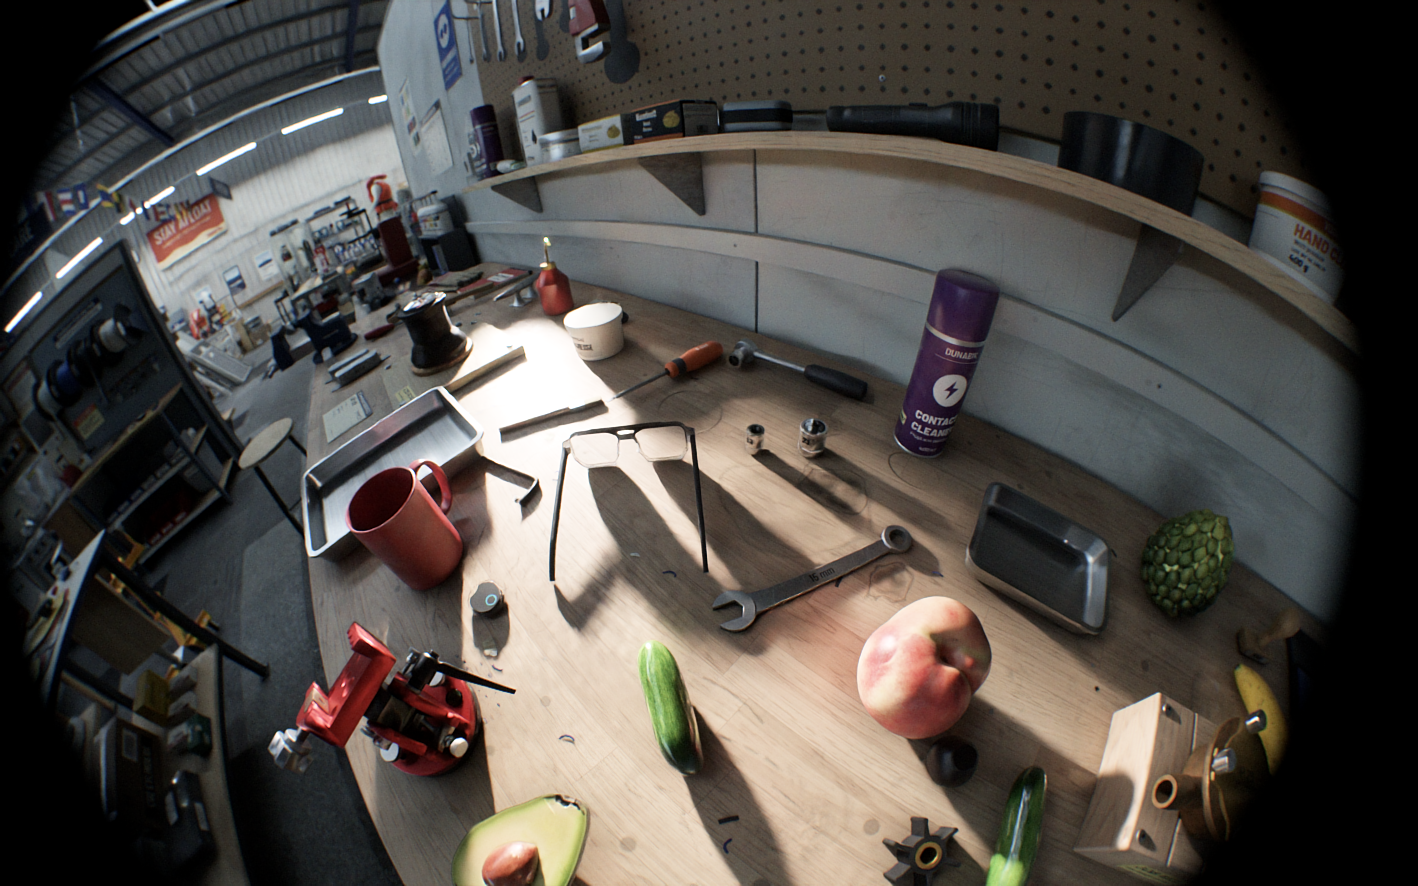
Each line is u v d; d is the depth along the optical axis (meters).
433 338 0.613
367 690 0.152
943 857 0.107
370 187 3.578
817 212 0.459
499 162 0.787
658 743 0.197
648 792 0.186
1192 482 0.207
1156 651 0.150
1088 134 0.132
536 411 0.528
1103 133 0.119
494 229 1.180
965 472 0.361
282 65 3.624
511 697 0.240
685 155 0.510
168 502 1.362
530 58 0.599
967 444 0.392
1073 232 0.241
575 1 0.379
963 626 0.177
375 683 0.157
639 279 0.812
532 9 0.504
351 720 0.137
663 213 0.657
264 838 0.375
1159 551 0.181
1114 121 0.107
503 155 0.810
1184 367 0.190
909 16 0.216
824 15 0.269
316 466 0.429
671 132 0.411
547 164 0.573
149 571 1.115
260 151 4.750
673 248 0.690
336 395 0.671
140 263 3.275
